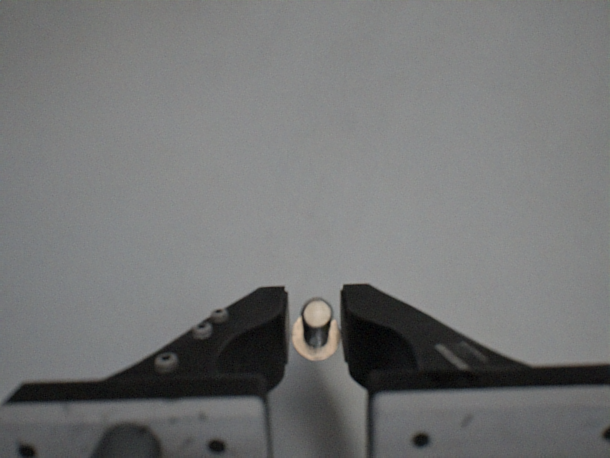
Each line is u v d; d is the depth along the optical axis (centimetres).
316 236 22.3
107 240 21.7
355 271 21.6
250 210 22.7
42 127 24.1
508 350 20.4
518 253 22.4
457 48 27.9
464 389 6.9
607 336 20.9
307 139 24.6
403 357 10.7
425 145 24.8
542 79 27.2
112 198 22.6
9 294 20.4
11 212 22.0
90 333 19.9
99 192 22.7
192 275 21.2
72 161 23.4
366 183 23.6
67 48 26.5
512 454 6.8
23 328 19.8
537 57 27.9
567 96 26.7
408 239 22.4
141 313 20.3
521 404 6.6
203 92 25.6
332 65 26.9
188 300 20.7
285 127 24.9
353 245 22.2
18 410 6.8
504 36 28.5
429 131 25.2
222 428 6.6
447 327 10.9
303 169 23.8
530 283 21.8
